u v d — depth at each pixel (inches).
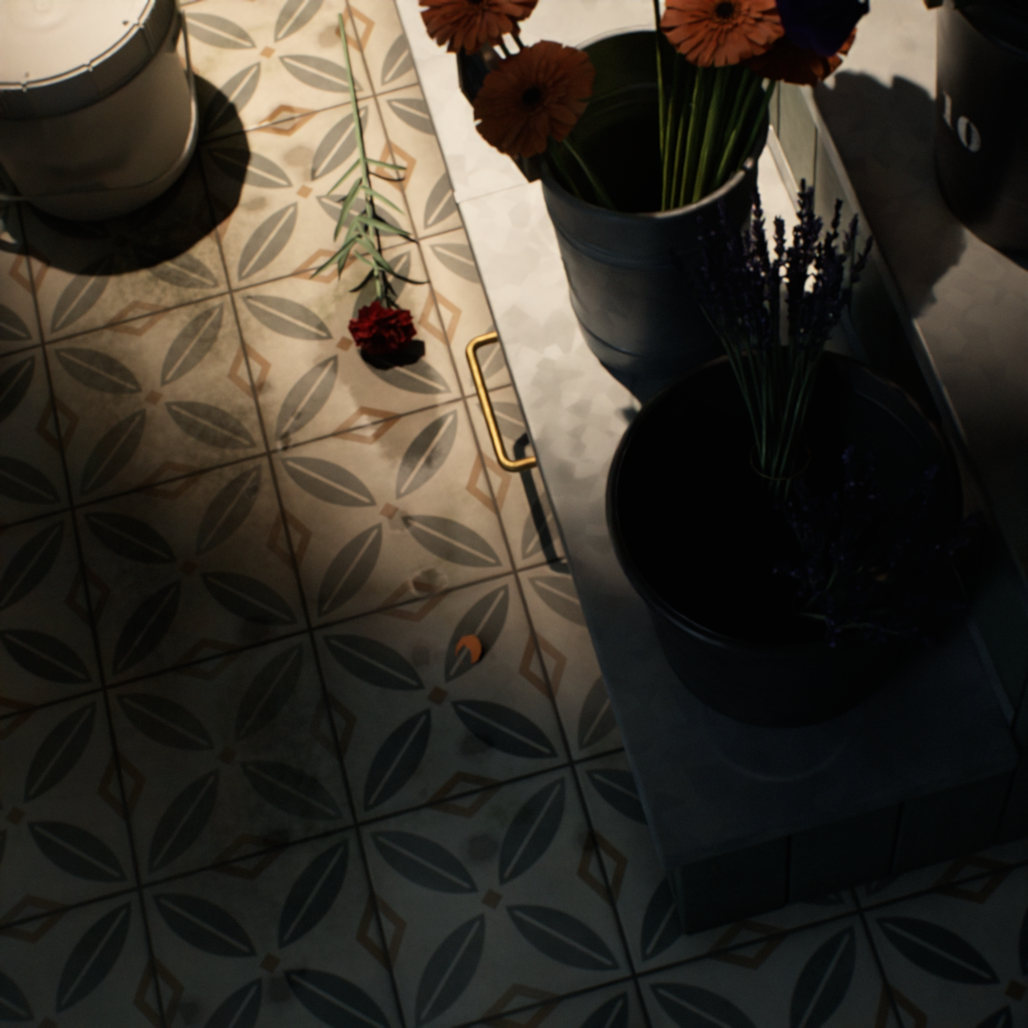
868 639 56.61
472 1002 69.78
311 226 85.86
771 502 63.01
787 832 63.20
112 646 77.62
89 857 73.73
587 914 70.78
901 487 62.67
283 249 85.46
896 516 52.82
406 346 82.12
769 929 69.86
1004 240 60.00
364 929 71.38
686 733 64.24
